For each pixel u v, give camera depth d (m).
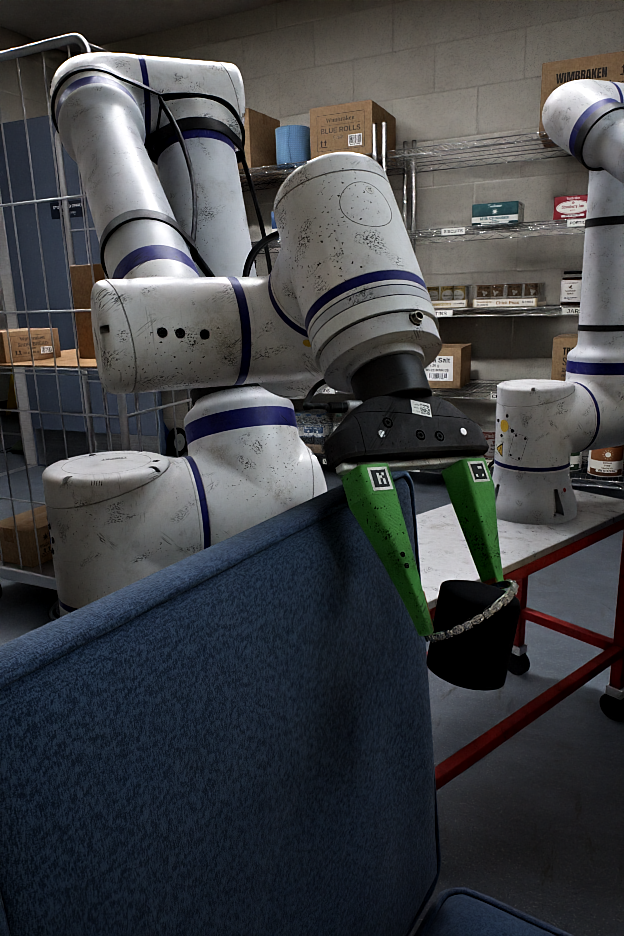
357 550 0.499
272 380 0.650
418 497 3.541
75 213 3.854
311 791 0.467
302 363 0.633
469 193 3.563
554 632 2.115
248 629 0.400
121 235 0.664
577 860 1.274
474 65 3.409
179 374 0.595
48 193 3.895
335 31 3.658
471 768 1.528
